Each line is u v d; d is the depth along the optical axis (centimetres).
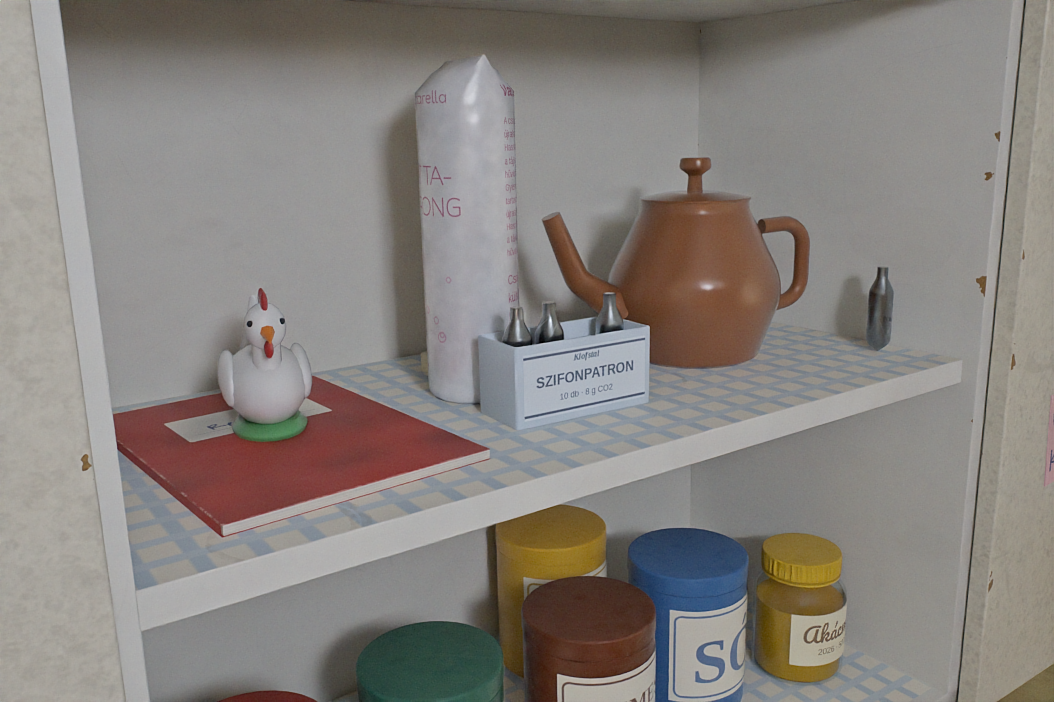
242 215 63.8
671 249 65.3
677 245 65.2
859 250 74.5
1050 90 63.2
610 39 79.1
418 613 78.3
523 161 76.3
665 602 69.3
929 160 68.5
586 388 56.6
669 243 65.5
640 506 91.4
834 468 79.8
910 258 70.9
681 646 69.5
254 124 63.2
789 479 84.1
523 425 54.7
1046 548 75.5
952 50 65.8
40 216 29.6
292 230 66.1
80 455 31.5
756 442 56.7
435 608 79.2
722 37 82.7
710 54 84.2
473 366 59.1
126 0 57.4
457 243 57.3
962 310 68.1
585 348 56.0
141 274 60.7
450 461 48.5
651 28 81.5
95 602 32.7
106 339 60.2
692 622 68.9
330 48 65.3
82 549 32.1
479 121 55.8
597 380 57.0
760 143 81.0
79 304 32.3
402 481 46.7
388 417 55.7
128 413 57.7
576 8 72.5
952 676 73.9
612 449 51.1
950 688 74.1
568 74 77.3
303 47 64.2
